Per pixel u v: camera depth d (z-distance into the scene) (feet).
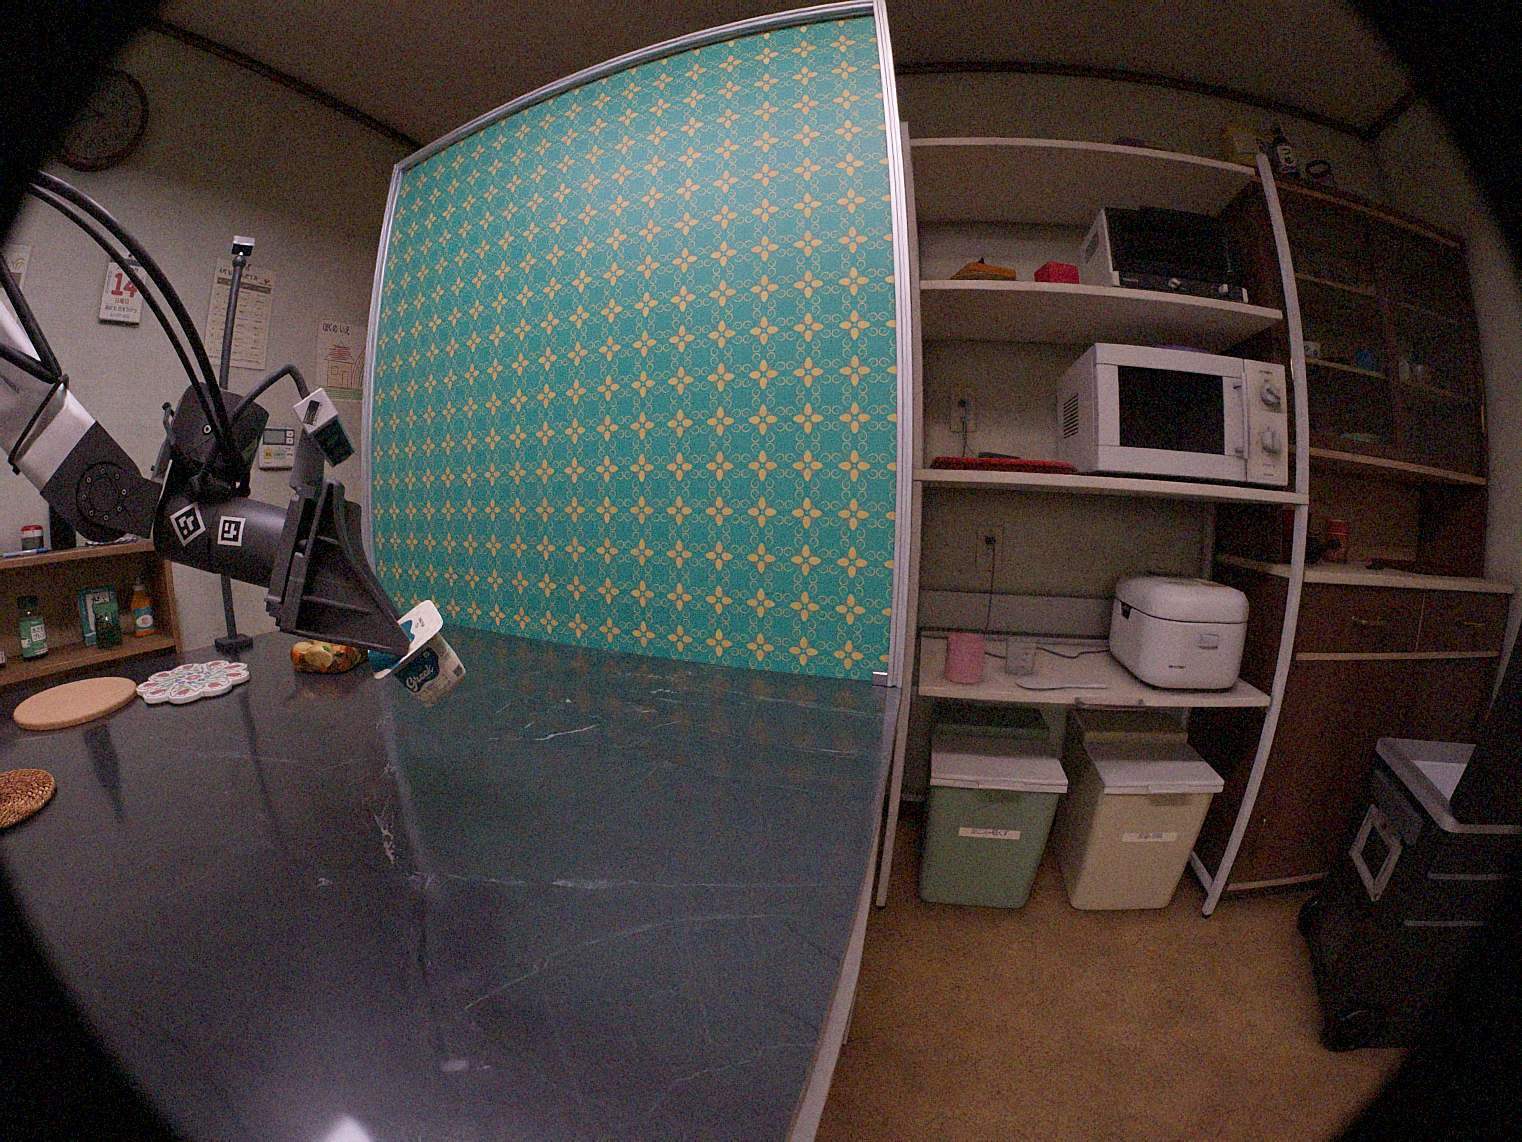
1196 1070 1.610
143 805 0.785
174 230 2.471
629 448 2.533
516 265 2.654
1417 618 2.157
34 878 0.366
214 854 0.746
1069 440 3.607
